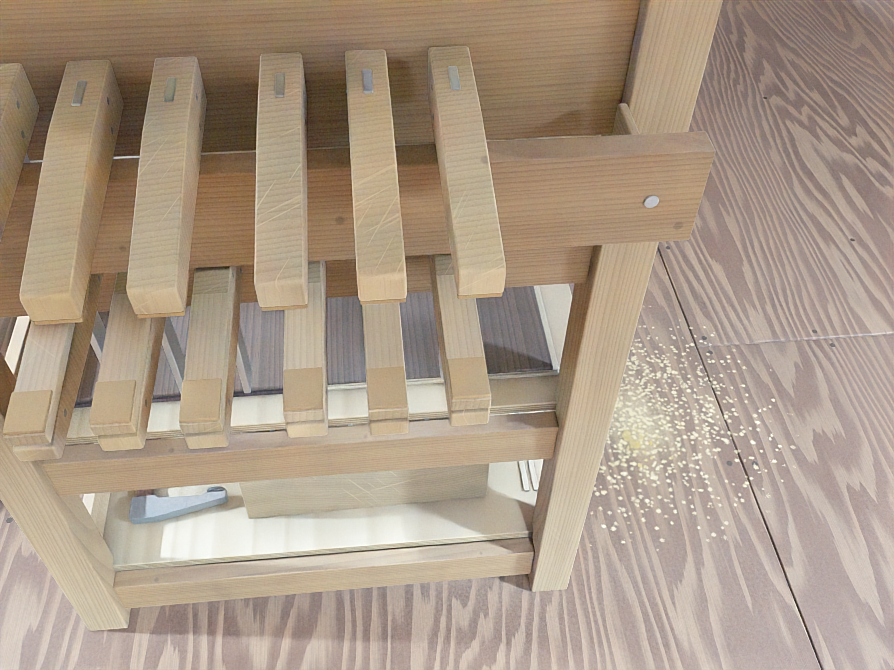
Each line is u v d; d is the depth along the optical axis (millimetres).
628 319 664
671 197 493
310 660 942
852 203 1476
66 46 471
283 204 406
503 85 516
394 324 509
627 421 1162
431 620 974
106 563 902
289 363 485
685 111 528
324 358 502
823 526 1061
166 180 410
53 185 406
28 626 962
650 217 503
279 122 431
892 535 1055
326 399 493
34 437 459
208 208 466
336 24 477
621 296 645
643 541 1044
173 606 980
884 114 1655
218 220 473
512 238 504
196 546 936
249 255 494
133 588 921
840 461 1125
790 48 1810
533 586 987
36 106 474
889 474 1113
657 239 516
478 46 495
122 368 480
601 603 991
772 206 1467
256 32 476
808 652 957
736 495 1089
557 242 510
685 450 1133
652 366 1227
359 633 963
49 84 486
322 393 470
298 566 936
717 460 1123
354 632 963
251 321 828
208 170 453
